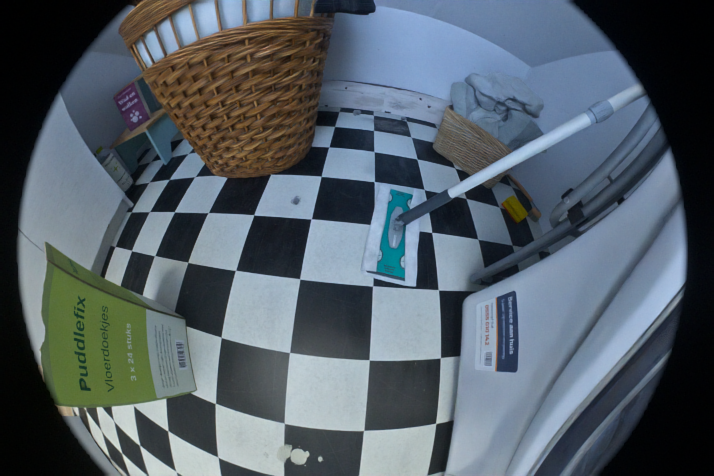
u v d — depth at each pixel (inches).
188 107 10.15
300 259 16.73
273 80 10.59
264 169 19.84
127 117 11.80
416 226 18.29
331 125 26.82
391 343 14.23
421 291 16.34
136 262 14.37
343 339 14.13
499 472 3.54
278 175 21.02
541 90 15.29
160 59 4.71
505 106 15.52
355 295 15.76
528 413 4.52
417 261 17.59
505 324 8.65
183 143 24.45
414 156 24.79
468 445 7.05
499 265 12.05
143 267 14.31
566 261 5.33
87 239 9.13
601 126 6.85
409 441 10.41
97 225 10.81
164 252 15.48
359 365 13.32
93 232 10.17
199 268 15.32
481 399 8.20
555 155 17.26
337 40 19.78
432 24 14.86
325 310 15.02
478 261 18.20
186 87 8.08
